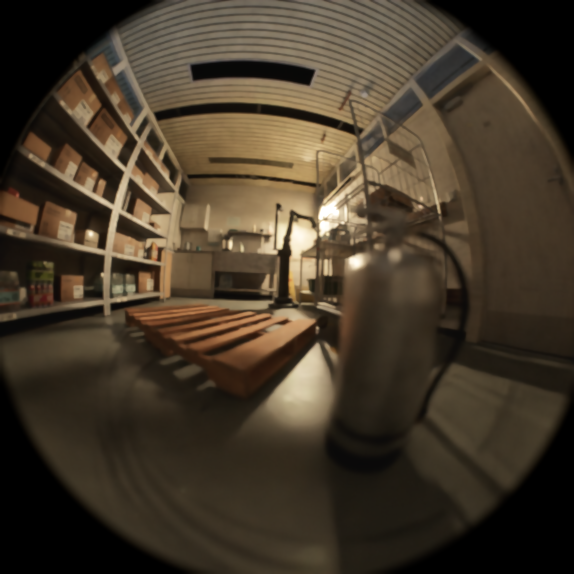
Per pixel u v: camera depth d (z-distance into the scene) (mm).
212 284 3133
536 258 293
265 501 130
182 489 111
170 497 83
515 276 466
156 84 774
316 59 841
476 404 241
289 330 896
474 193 704
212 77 983
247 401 437
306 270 4145
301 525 82
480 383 323
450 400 319
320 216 3801
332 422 260
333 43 629
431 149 948
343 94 1307
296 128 2037
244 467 204
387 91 1077
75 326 526
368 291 220
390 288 199
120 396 275
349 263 2552
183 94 1109
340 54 727
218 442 259
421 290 183
